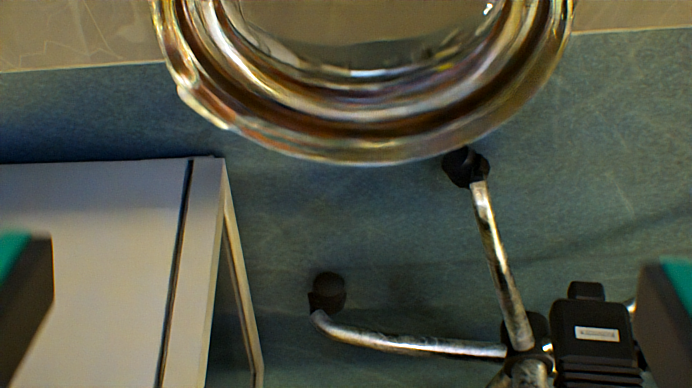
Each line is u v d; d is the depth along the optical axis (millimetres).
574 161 1651
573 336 1410
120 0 391
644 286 118
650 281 116
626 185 1683
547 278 1834
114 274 1512
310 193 1709
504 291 1650
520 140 1624
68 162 1651
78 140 1643
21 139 1644
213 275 1526
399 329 1935
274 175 1684
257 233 1773
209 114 291
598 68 1529
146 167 1634
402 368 2013
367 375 2030
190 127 1620
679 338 106
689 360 102
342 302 1818
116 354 1430
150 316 1465
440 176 1678
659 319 112
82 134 1634
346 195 1710
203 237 1544
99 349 1437
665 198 1700
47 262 119
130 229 1561
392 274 1835
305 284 1857
